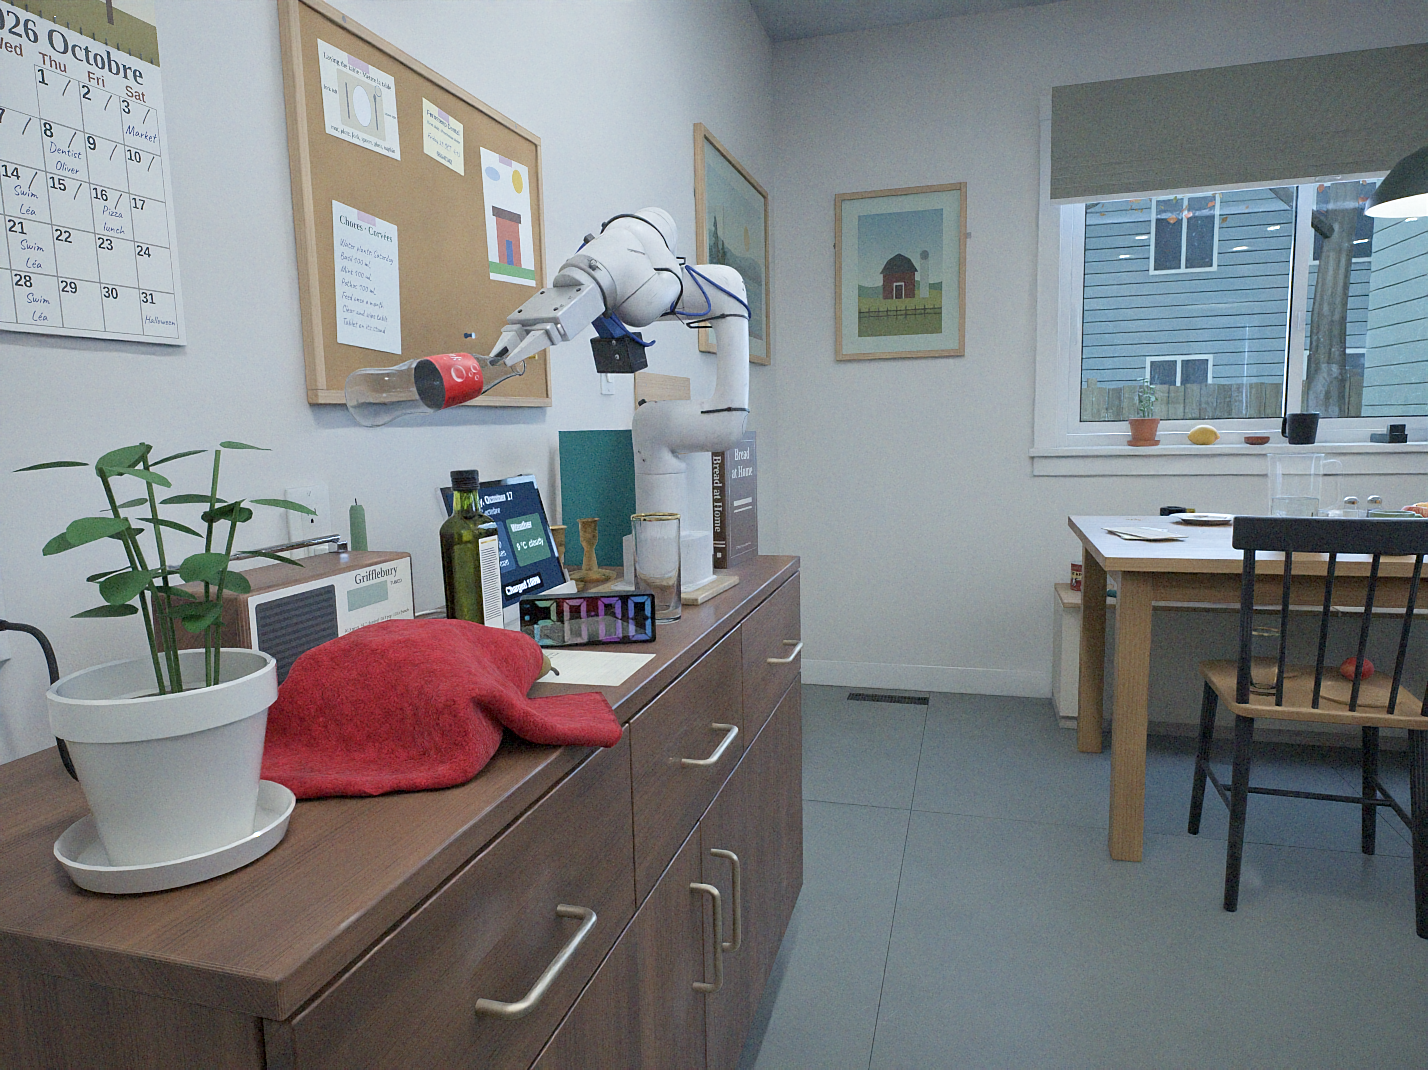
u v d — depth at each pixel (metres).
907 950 1.877
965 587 3.548
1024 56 3.258
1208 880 2.126
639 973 0.936
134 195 0.858
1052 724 3.211
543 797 0.724
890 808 2.557
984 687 3.562
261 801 0.638
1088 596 2.879
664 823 1.006
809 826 2.456
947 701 3.496
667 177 2.345
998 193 3.339
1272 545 1.840
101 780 0.529
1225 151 3.068
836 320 3.534
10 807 0.660
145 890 0.527
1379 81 2.920
